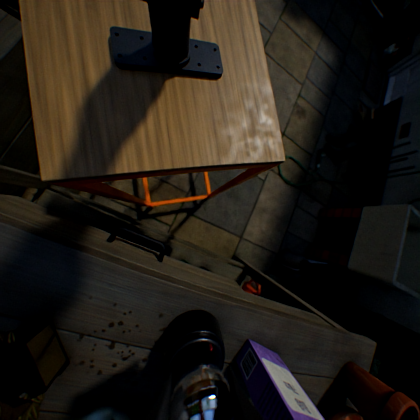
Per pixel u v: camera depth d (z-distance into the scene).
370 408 0.245
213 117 0.259
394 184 1.319
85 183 0.231
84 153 0.200
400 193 1.250
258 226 1.236
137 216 0.971
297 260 1.110
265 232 1.254
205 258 0.853
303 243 1.375
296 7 1.486
